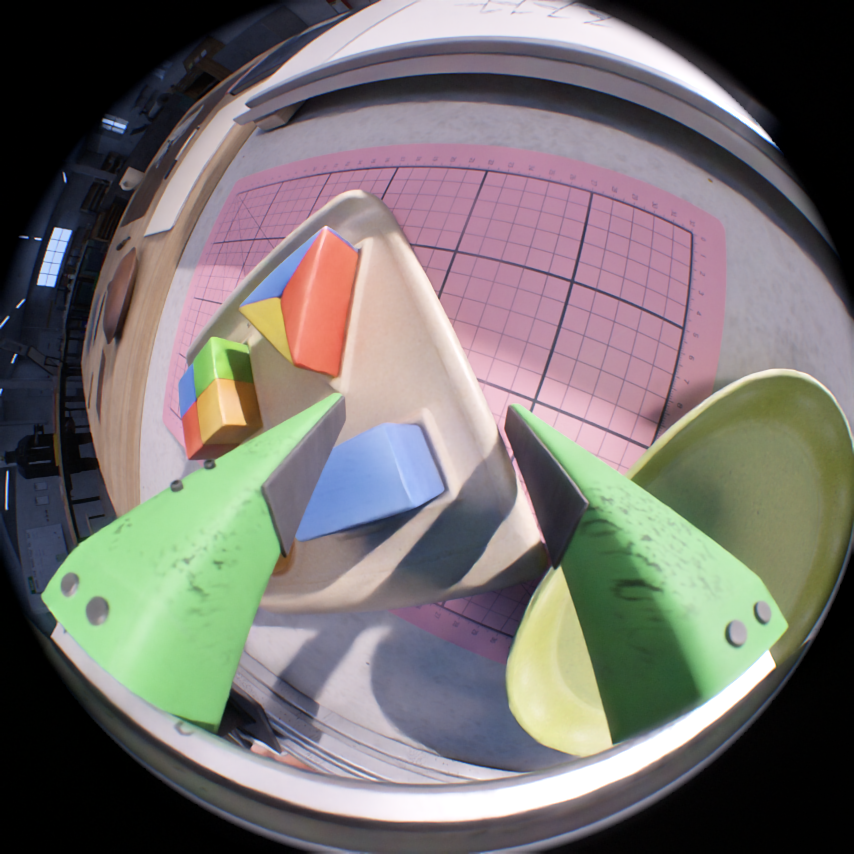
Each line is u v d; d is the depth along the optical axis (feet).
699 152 0.210
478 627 0.386
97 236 5.225
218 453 0.476
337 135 0.466
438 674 0.421
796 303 0.179
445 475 0.330
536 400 0.354
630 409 0.313
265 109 0.434
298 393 0.427
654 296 0.291
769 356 0.224
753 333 0.235
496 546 0.308
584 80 0.193
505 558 0.304
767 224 0.178
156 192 1.056
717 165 0.200
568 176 0.314
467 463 0.327
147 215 1.049
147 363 0.789
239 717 0.468
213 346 0.408
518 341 0.359
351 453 0.285
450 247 0.383
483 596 0.383
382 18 0.272
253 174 0.560
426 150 0.388
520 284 0.354
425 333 0.351
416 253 0.401
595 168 0.296
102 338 1.316
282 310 0.340
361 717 0.500
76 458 4.883
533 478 0.242
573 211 0.319
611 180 0.290
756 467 0.225
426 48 0.221
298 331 0.325
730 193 0.205
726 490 0.246
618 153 0.282
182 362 0.647
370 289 0.386
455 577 0.327
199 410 0.417
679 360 0.285
